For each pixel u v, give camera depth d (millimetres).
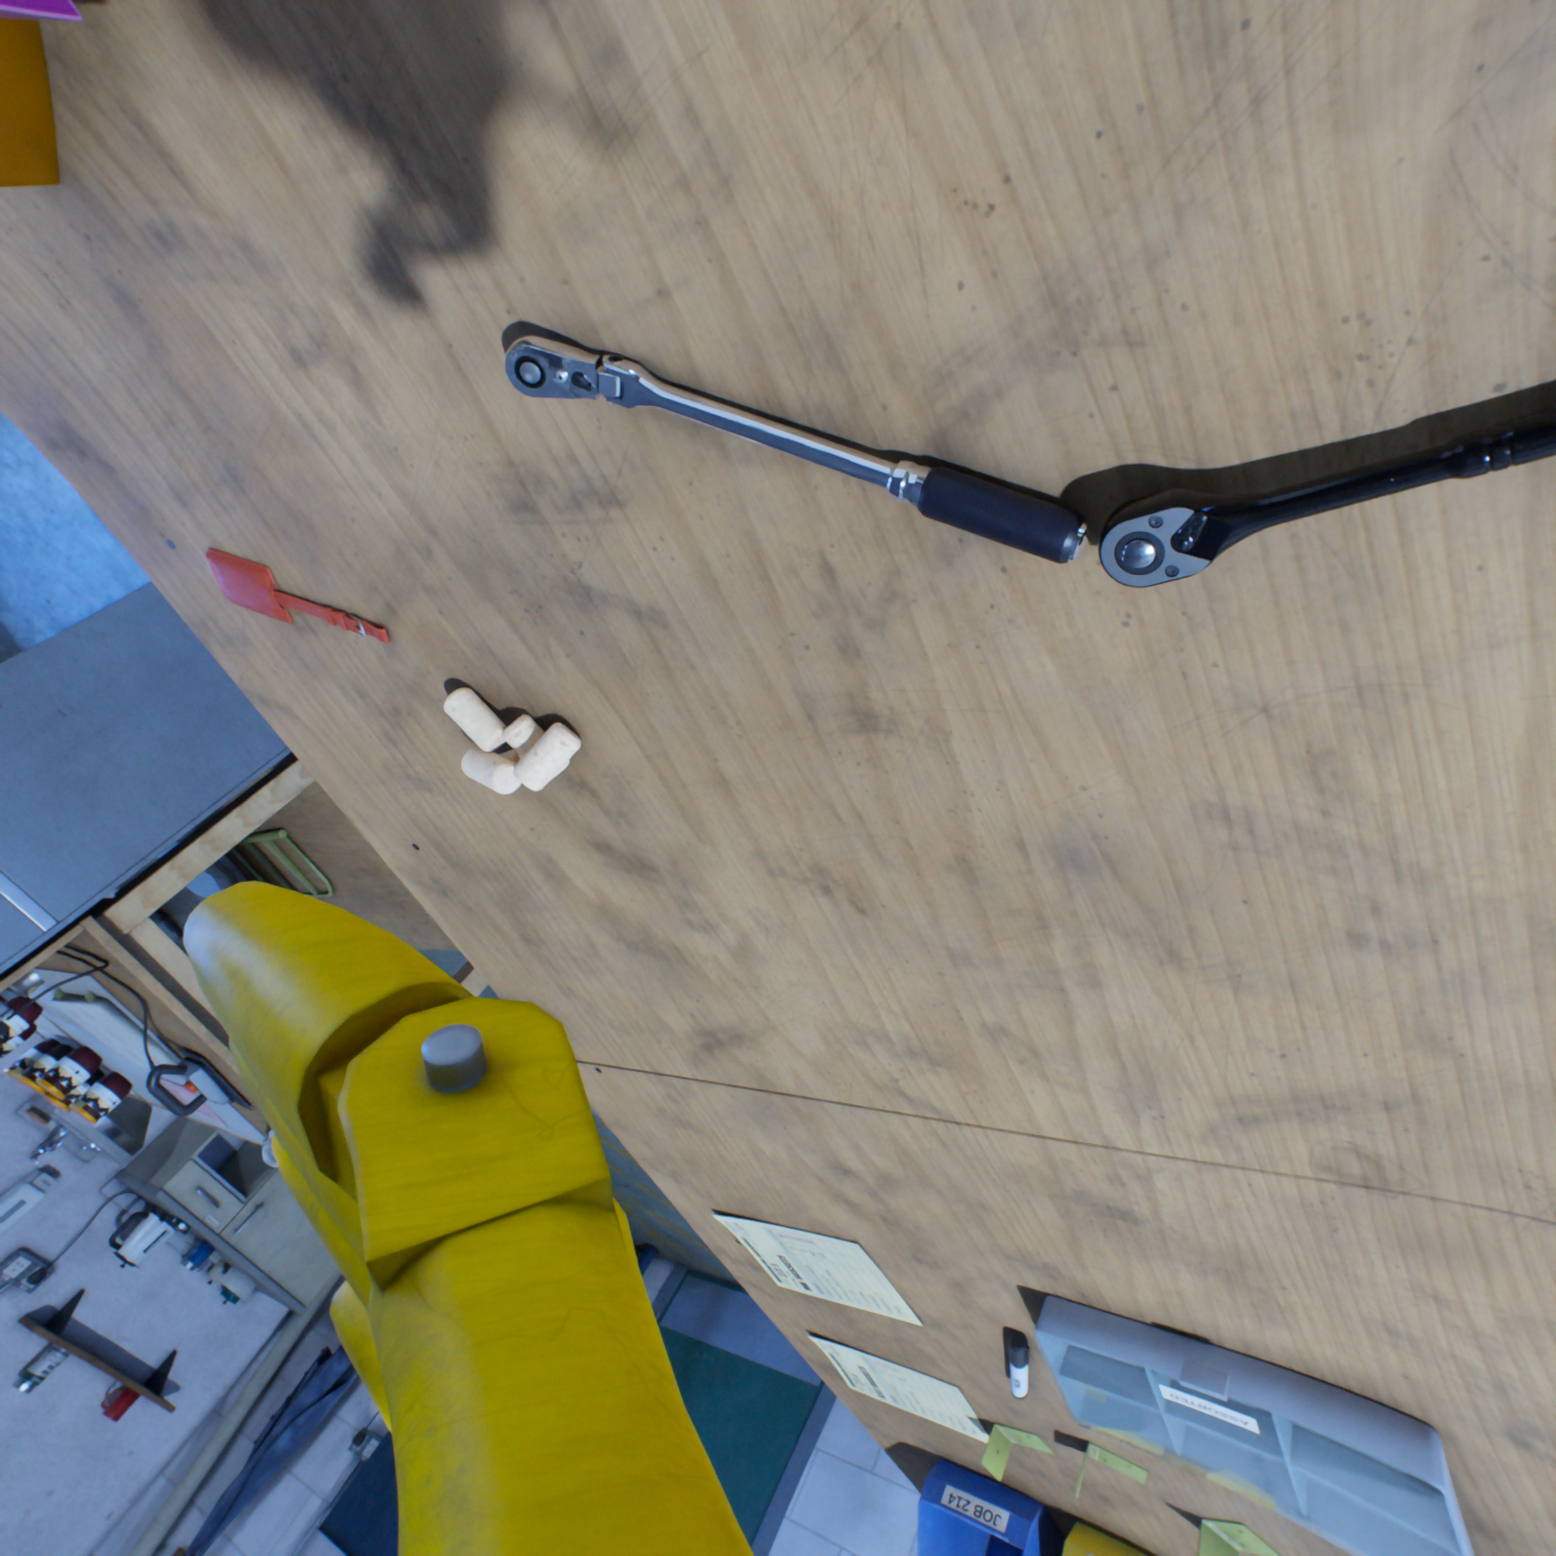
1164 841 487
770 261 394
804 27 335
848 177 359
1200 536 355
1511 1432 665
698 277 412
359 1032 58
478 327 483
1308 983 501
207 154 495
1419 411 322
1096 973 572
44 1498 4604
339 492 618
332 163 462
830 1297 1130
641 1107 1039
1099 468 385
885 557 457
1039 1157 729
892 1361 1182
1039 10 303
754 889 683
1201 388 349
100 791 1821
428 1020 57
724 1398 3786
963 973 631
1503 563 339
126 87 494
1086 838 509
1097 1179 711
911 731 519
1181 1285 751
